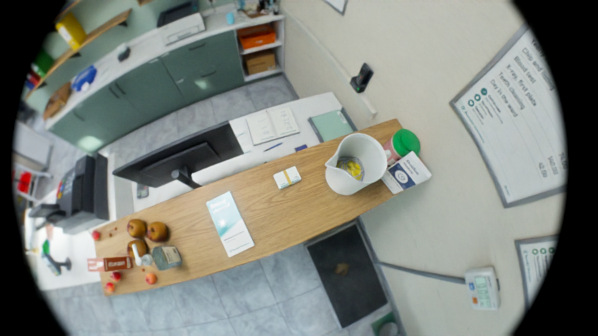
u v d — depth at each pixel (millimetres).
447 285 687
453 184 593
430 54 491
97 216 636
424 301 901
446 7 333
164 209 602
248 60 1922
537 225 242
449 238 660
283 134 1121
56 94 1004
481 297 411
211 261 551
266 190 647
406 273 1081
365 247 1537
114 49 1221
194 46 1392
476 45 314
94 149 1709
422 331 934
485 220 457
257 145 1106
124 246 534
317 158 697
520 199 304
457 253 615
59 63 748
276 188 651
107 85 1195
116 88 1290
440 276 719
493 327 350
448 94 495
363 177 642
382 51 709
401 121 790
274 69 2193
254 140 1099
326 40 1088
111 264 410
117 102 1423
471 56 348
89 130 1442
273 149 1101
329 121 1164
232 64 1788
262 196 639
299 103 1232
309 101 1242
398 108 777
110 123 1575
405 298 1142
